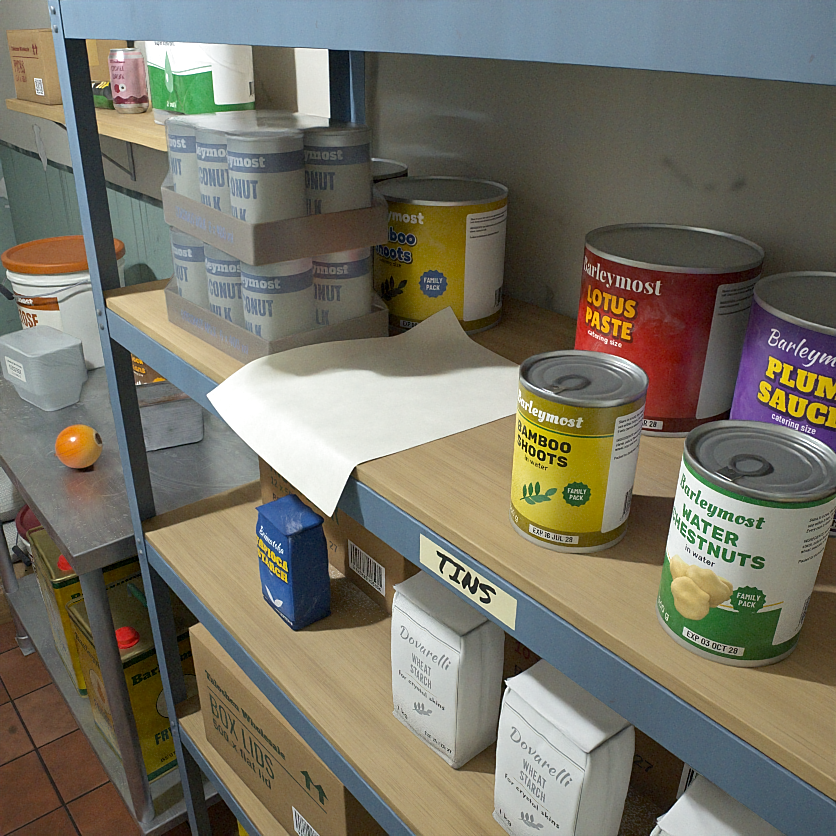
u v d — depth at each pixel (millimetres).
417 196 887
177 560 1132
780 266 785
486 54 425
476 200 858
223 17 619
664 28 344
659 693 458
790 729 413
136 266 2133
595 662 493
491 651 777
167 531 1195
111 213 2172
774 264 789
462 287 895
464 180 980
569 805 656
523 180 1012
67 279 1766
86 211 985
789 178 753
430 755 837
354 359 846
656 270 646
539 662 710
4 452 1524
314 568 981
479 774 816
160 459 1508
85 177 996
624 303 672
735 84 767
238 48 1232
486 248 891
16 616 2150
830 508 418
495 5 411
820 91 709
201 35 652
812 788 395
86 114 970
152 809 1576
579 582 523
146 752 1624
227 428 1624
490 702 809
